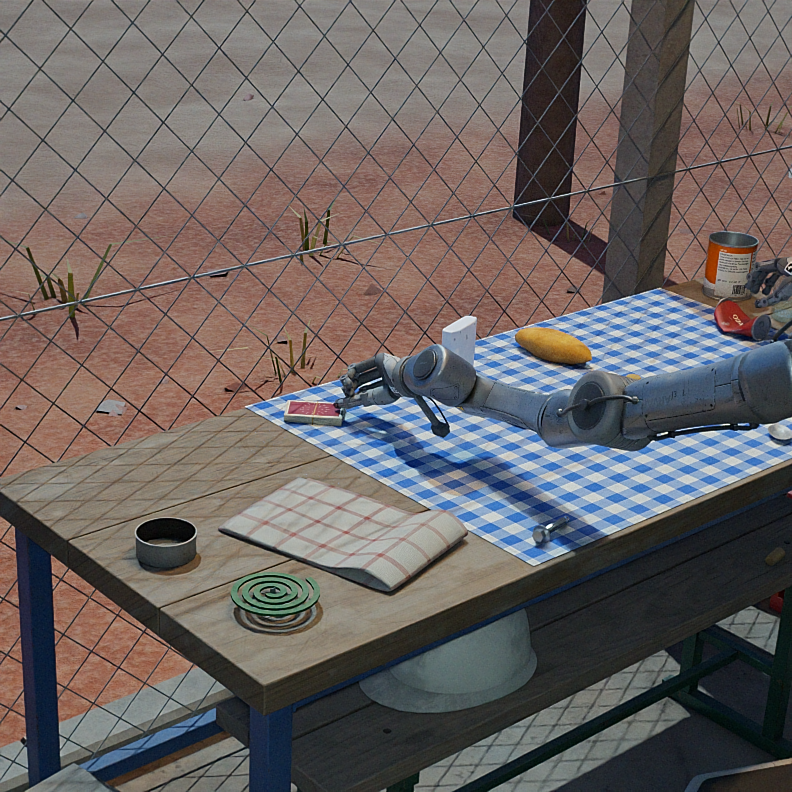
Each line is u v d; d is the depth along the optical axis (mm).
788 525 3057
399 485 2435
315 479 2444
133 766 2712
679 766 3077
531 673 2538
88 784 2203
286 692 1957
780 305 3271
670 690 3005
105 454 2490
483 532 2308
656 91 3294
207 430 2588
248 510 2313
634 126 3360
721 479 2505
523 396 2372
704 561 2911
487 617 2175
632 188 3403
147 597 2102
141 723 2994
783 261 2997
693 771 3064
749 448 2617
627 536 2334
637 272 3447
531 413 2341
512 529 2321
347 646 2016
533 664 2556
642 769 3063
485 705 2459
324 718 2408
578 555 2268
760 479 2528
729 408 2018
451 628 2131
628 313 3181
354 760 2316
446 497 2405
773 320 3187
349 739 2362
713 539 2991
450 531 2255
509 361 2918
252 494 2388
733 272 3253
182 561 2181
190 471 2449
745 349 3029
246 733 2379
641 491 2453
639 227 3413
